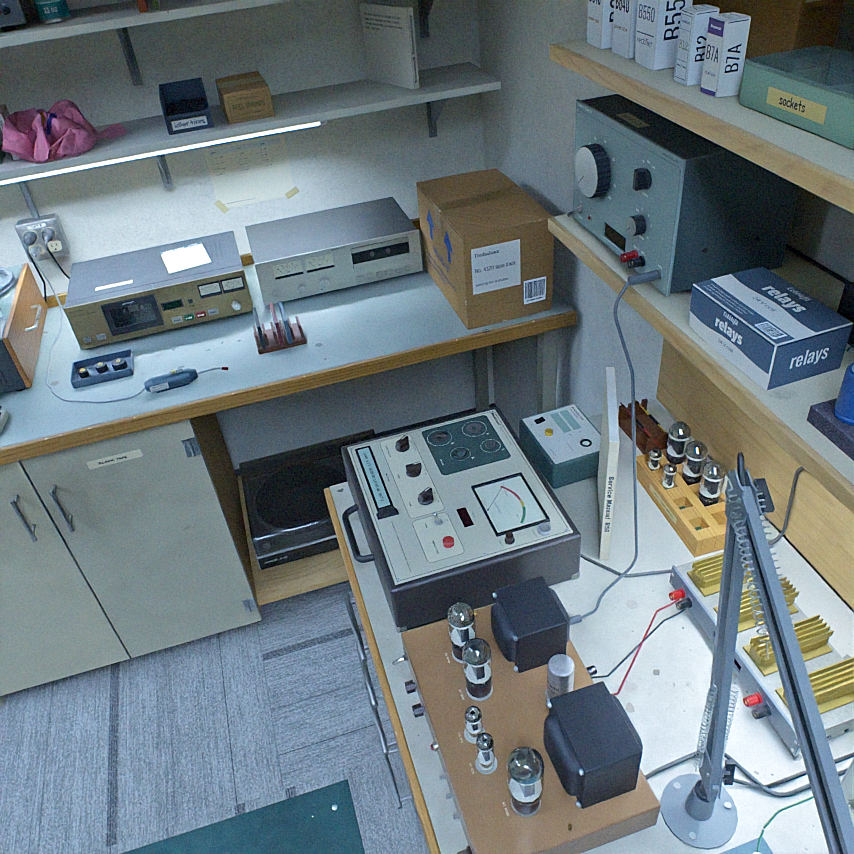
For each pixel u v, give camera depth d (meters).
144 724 2.020
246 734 1.974
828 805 0.542
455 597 1.130
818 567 1.166
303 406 2.584
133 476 1.758
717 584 1.104
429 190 1.881
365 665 1.407
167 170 1.984
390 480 1.262
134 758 1.946
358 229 2.002
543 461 1.361
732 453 1.320
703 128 0.777
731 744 0.971
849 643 1.069
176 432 1.723
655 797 0.872
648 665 1.071
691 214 0.918
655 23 0.883
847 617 1.103
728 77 0.800
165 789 1.874
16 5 1.533
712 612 1.073
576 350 1.949
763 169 0.910
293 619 2.253
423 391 2.698
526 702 0.980
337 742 1.936
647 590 1.173
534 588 1.023
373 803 1.806
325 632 2.207
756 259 0.990
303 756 1.914
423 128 2.150
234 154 2.038
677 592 1.124
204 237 2.051
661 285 0.983
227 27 1.858
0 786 1.913
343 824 1.770
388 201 2.133
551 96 1.716
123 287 1.858
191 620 2.089
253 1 1.617
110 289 1.856
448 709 0.981
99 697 2.097
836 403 0.750
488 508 1.189
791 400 0.812
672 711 1.014
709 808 0.877
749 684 1.004
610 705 0.872
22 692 2.129
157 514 1.842
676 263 0.955
